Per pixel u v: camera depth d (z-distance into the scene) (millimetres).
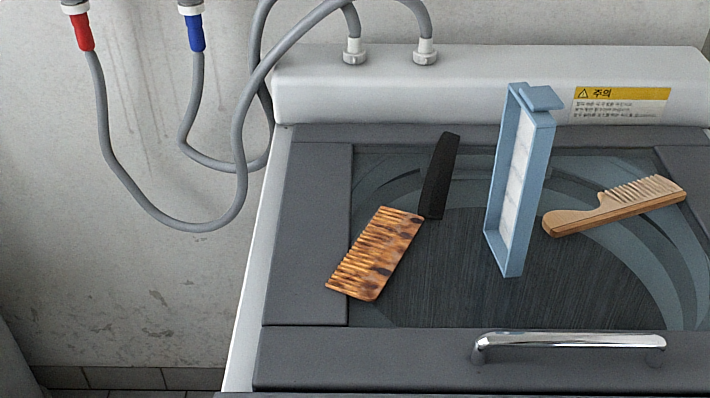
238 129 966
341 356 589
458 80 881
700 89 880
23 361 1462
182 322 1499
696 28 1026
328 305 637
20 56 1071
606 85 879
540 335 563
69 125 1157
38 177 1233
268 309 633
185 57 1069
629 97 888
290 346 598
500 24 1026
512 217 674
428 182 787
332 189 780
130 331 1522
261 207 790
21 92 1115
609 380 570
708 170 812
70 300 1455
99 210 1284
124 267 1386
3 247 1352
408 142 861
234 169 1099
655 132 879
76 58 1072
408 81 881
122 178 1124
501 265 679
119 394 1662
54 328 1518
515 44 1047
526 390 566
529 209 612
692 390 565
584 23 1023
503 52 941
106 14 1023
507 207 691
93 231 1320
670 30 1029
